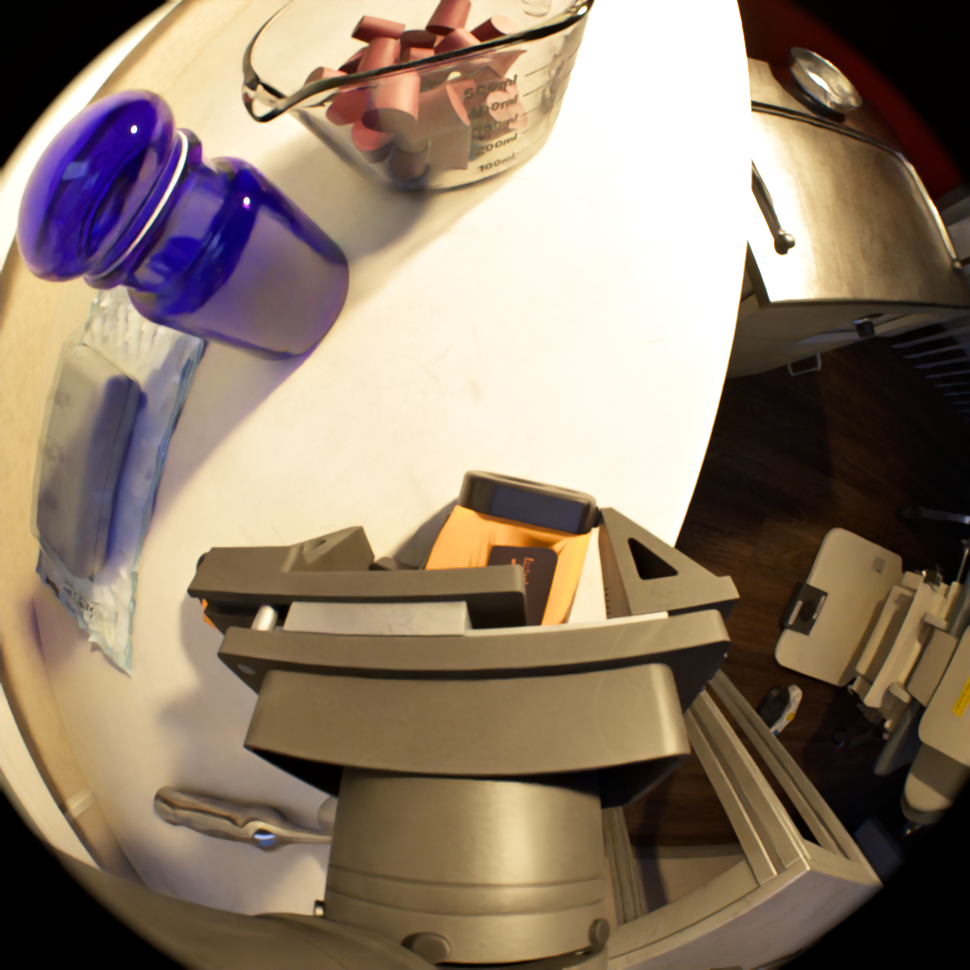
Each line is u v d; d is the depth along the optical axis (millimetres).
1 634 169
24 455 200
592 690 63
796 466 996
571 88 142
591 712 59
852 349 937
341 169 158
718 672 819
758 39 297
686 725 376
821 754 1029
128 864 274
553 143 147
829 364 956
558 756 54
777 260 253
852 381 947
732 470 1023
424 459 163
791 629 995
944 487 900
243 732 187
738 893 147
